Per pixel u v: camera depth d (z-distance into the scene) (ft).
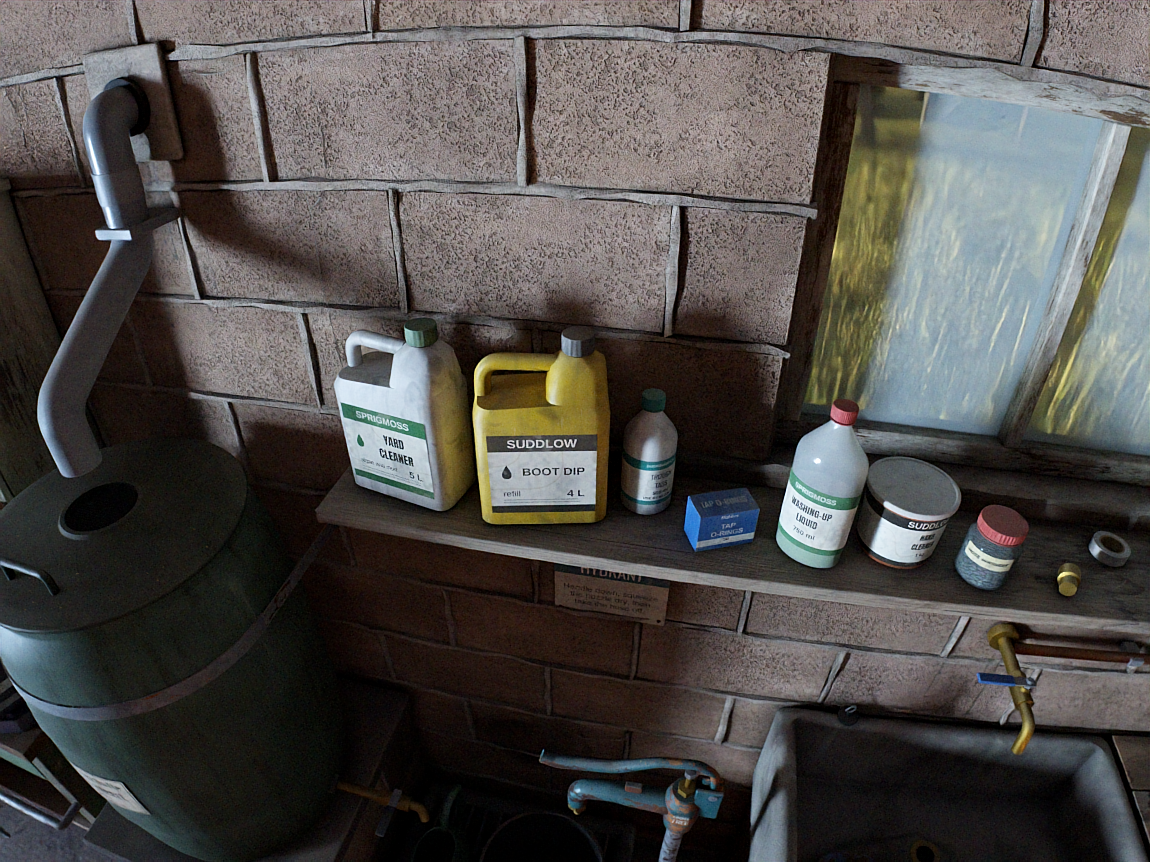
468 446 3.332
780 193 2.687
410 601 4.707
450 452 3.174
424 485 3.227
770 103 2.503
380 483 3.365
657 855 6.094
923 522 2.782
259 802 3.649
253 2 2.656
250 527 3.449
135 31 2.798
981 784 4.340
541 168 2.851
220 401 4.042
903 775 4.432
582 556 3.079
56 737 3.007
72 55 2.938
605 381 2.894
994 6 2.107
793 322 3.007
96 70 2.906
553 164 2.830
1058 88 2.366
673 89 2.556
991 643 3.698
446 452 3.140
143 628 2.832
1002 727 4.204
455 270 3.205
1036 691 3.950
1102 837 3.599
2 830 5.012
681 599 4.108
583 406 2.888
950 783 4.394
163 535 3.095
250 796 3.570
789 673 4.290
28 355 3.814
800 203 2.690
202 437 4.264
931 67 2.460
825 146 2.740
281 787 3.748
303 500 4.365
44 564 2.877
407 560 4.456
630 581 4.089
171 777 3.178
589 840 4.649
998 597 2.795
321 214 3.186
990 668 3.906
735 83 2.491
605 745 5.233
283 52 2.770
